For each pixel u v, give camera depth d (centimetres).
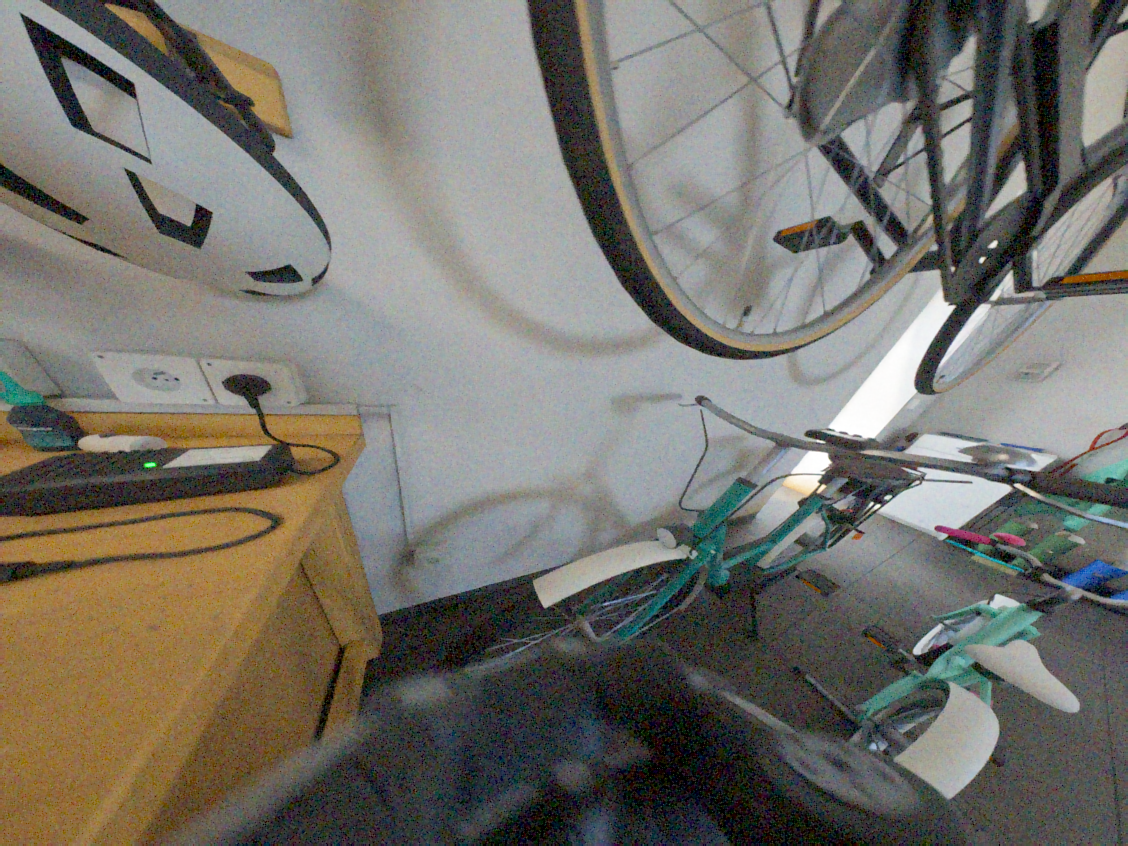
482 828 5.2
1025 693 88.7
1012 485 30.4
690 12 38.0
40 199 17.8
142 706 12.9
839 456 83.4
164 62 15.8
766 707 75.5
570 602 99.4
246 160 19.7
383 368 46.5
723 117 46.6
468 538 78.5
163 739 12.3
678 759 6.6
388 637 80.2
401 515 64.7
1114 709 87.5
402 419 52.5
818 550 105.0
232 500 27.7
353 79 30.1
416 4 29.2
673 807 5.9
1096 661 104.4
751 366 88.3
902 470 75.4
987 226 37.7
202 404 38.1
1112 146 44.8
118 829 10.5
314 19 27.4
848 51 22.4
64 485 22.3
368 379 46.5
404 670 72.9
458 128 35.2
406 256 39.9
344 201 34.7
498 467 68.6
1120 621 127.7
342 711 54.7
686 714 6.8
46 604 16.5
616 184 19.5
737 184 53.9
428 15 29.9
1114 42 74.6
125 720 12.5
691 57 40.7
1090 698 90.0
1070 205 49.5
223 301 35.1
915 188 74.4
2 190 17.0
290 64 28.2
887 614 113.4
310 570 50.8
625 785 6.2
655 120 43.0
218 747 30.0
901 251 39.7
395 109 32.4
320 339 41.1
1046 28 23.0
